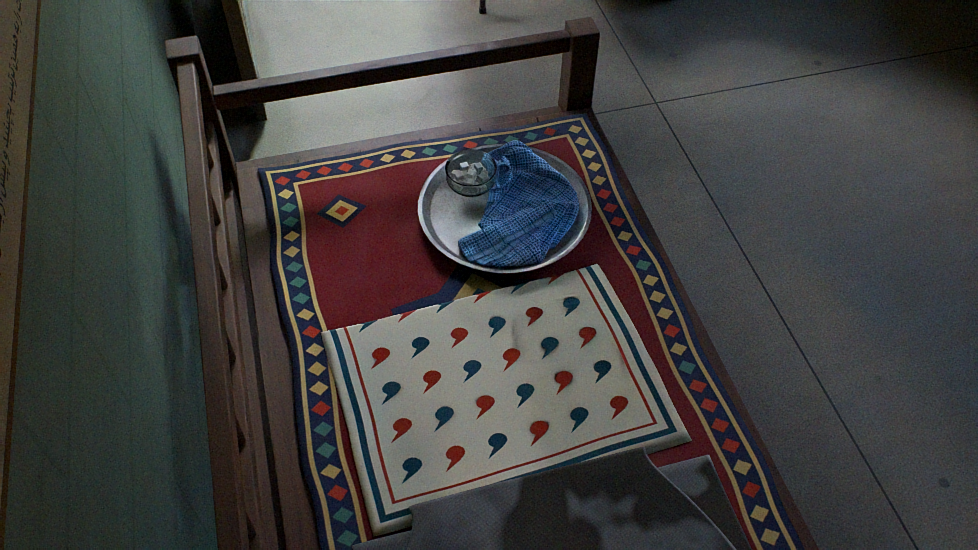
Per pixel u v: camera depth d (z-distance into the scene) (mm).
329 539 1369
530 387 1544
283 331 1624
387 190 1839
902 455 1944
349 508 1402
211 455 1150
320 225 1775
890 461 1935
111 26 1477
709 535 1374
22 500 701
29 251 839
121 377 1077
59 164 1001
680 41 2851
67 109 1085
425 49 2813
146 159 1543
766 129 2595
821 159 2520
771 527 1389
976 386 2056
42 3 1071
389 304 1657
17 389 739
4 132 682
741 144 2555
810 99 2680
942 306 2199
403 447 1470
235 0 2267
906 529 1839
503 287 1685
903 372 2078
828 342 2129
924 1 3000
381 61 1811
